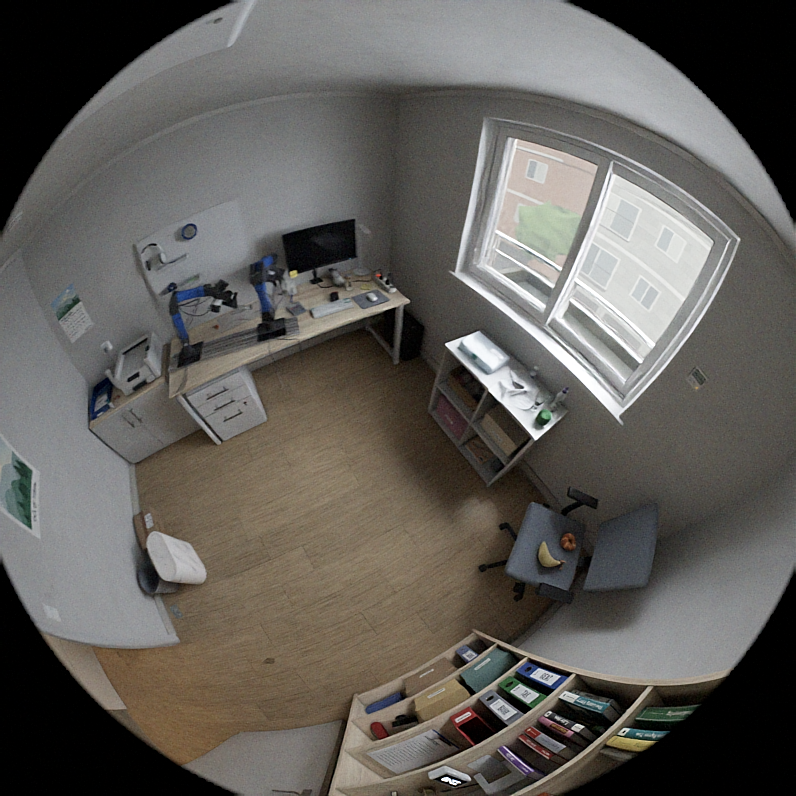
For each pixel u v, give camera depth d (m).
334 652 1.141
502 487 1.900
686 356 0.685
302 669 1.026
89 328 1.021
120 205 0.696
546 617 1.238
